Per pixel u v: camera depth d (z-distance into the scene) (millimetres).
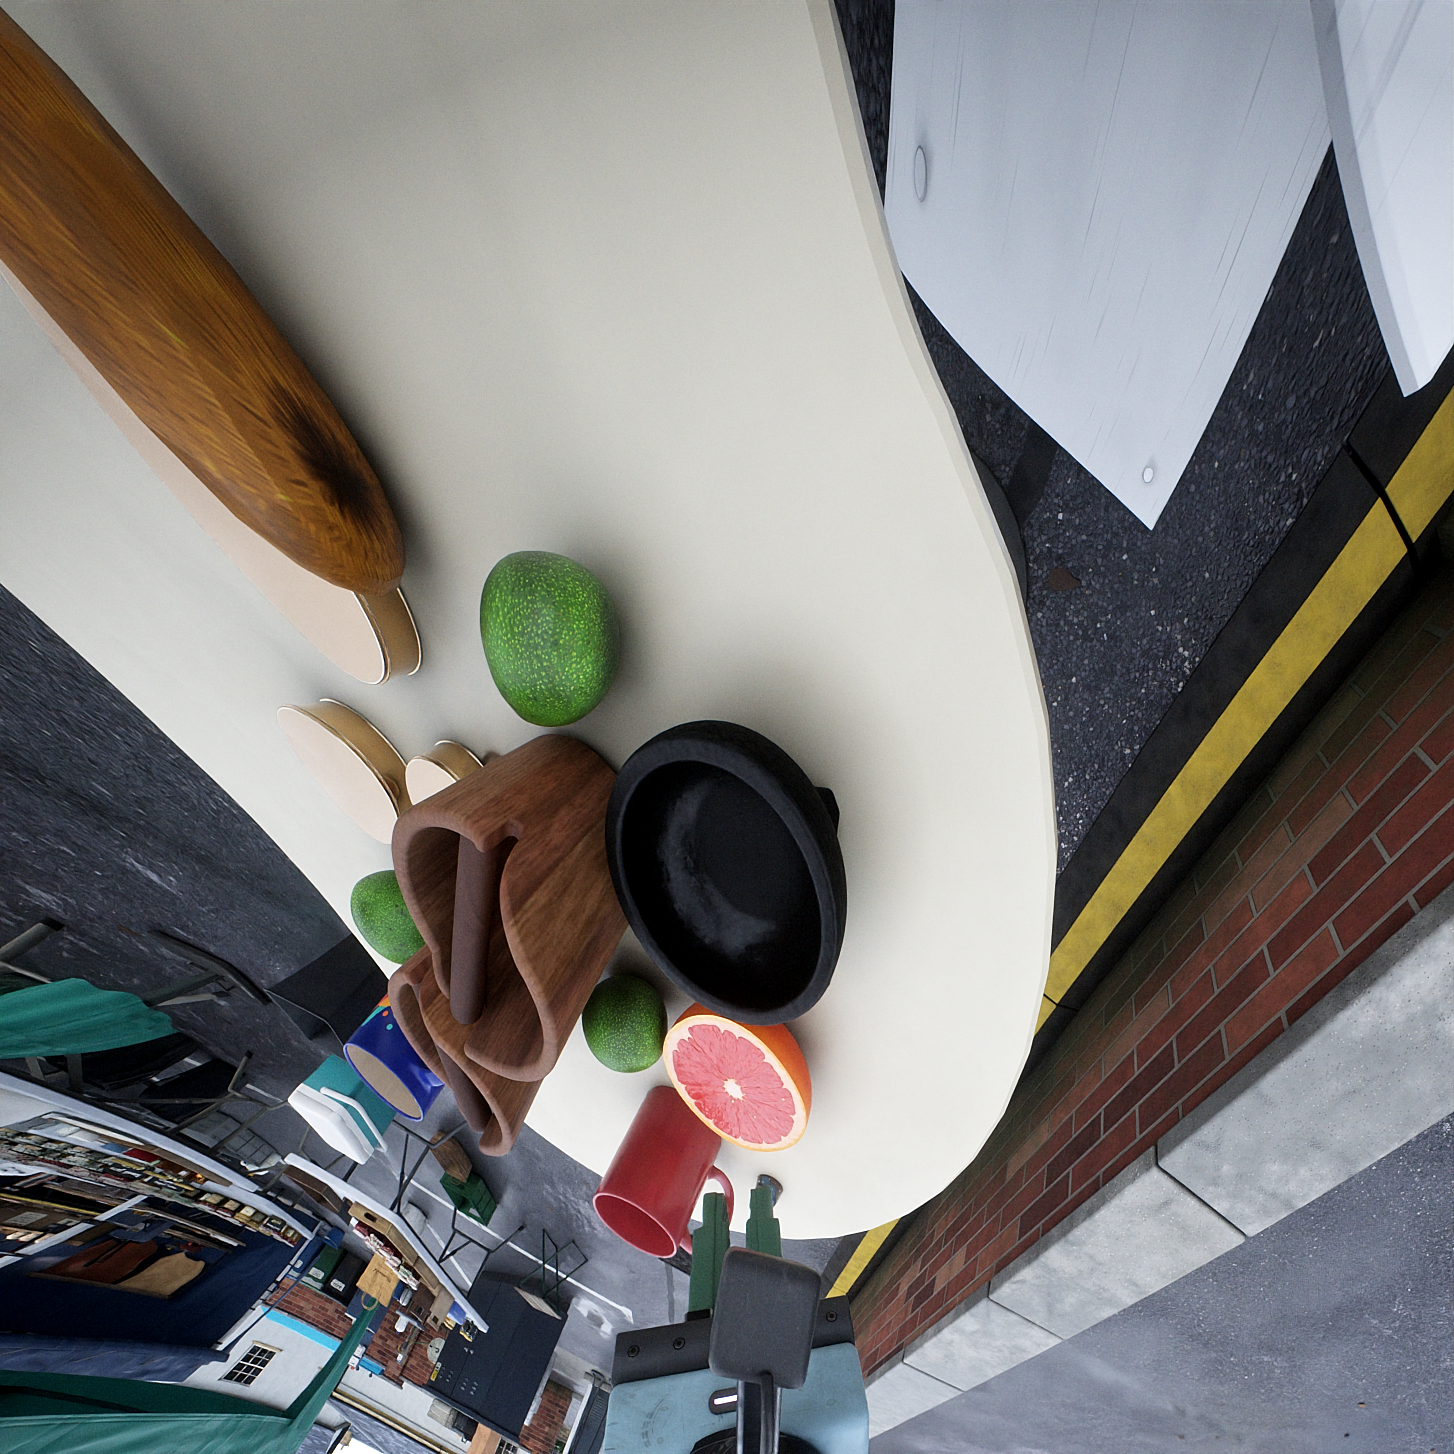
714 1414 173
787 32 108
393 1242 2279
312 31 130
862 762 233
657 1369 181
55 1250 5439
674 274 127
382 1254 2369
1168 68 496
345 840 303
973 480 151
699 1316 209
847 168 113
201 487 176
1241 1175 861
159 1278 5555
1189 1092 915
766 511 163
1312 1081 696
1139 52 495
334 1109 1871
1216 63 493
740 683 214
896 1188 476
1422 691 614
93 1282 5369
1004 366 615
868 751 229
